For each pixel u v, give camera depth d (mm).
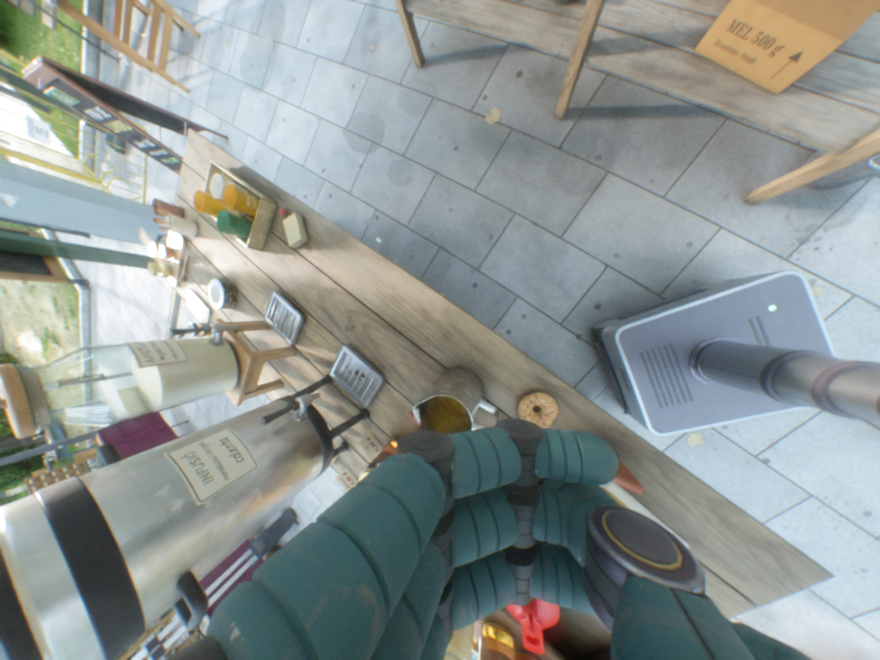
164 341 455
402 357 557
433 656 71
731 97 617
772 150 764
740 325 678
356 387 621
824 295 762
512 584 95
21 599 156
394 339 559
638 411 841
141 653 1204
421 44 1179
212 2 1742
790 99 573
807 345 624
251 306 755
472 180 1186
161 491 247
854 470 782
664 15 643
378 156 1364
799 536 864
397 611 58
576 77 807
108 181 2690
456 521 90
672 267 926
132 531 213
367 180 1413
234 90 1766
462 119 1160
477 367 493
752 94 599
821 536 837
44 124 1651
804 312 618
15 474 5200
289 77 1539
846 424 777
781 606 910
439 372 527
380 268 548
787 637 913
